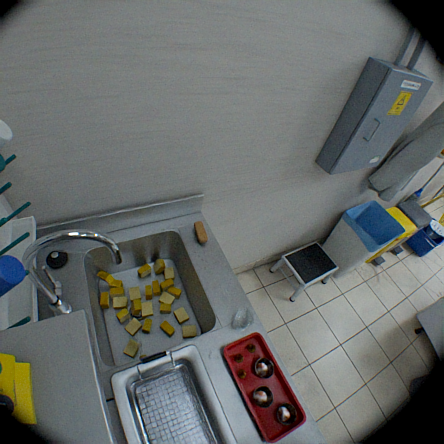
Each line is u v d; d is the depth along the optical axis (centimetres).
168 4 48.8
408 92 87.8
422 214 201.4
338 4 61.7
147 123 68.7
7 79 46.3
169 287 96.0
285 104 83.6
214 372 64.7
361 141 100.4
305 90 82.2
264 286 184.6
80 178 72.9
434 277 212.1
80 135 63.2
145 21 49.7
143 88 61.0
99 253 88.5
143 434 40.3
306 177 125.4
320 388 139.8
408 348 161.7
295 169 115.9
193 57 60.0
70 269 78.7
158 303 95.0
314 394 137.1
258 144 93.2
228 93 71.8
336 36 70.0
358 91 88.7
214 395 45.3
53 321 23.4
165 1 48.1
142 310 89.6
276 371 65.2
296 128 94.9
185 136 77.2
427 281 207.7
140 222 93.9
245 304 79.5
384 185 146.5
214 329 72.8
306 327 166.5
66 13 42.5
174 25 52.6
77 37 46.7
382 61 80.9
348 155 104.5
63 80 51.8
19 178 64.2
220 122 78.6
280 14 59.2
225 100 73.2
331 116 97.7
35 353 21.1
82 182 74.2
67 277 76.6
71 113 58.0
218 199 108.9
